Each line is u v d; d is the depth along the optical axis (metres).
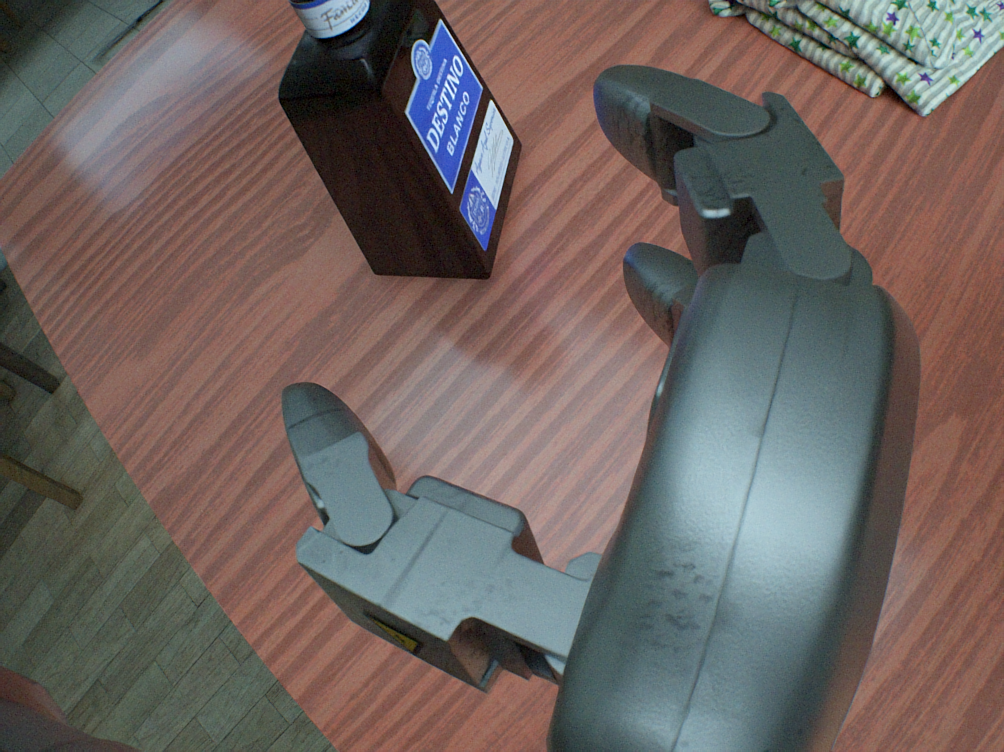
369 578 0.121
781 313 0.099
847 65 0.328
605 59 0.383
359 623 0.141
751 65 0.355
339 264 0.372
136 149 0.473
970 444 0.251
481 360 0.326
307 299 0.369
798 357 0.094
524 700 0.261
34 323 1.677
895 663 0.228
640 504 0.093
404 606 0.115
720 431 0.092
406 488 0.311
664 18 0.385
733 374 0.096
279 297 0.375
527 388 0.315
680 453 0.093
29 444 1.511
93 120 0.512
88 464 1.429
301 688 0.285
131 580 1.281
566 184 0.354
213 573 0.319
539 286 0.334
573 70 0.385
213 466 0.343
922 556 0.240
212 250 0.405
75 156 0.498
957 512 0.242
